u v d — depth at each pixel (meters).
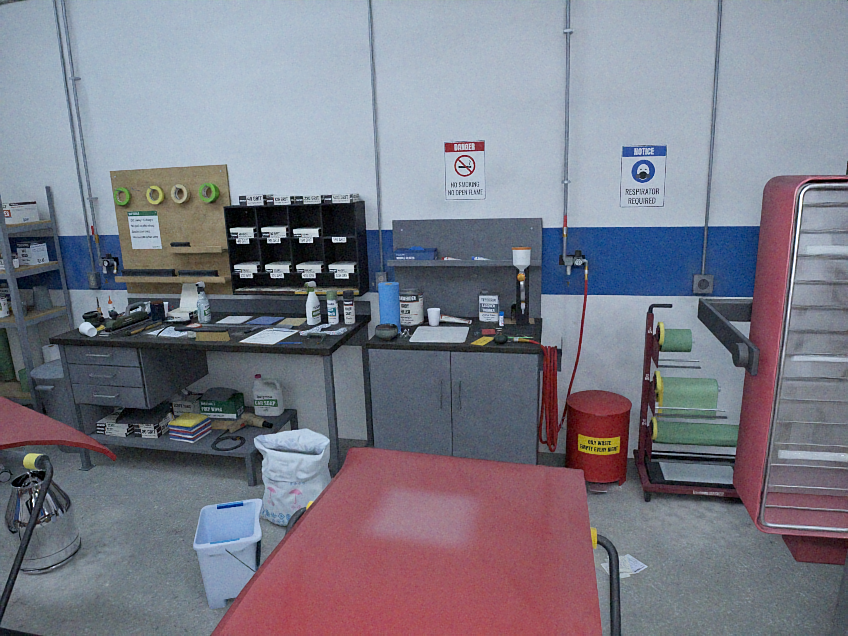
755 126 3.020
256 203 3.571
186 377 3.821
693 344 3.366
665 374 3.444
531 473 1.787
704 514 2.989
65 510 2.750
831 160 2.976
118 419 3.619
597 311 3.444
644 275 3.334
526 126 3.280
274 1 3.418
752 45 2.931
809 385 0.780
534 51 3.174
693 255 3.248
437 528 1.463
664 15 2.989
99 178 3.975
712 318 0.914
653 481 3.118
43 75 3.881
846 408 0.776
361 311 3.745
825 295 0.748
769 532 0.748
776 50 2.912
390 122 3.443
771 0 2.862
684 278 3.289
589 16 3.070
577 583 1.247
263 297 3.913
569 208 3.337
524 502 1.604
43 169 4.061
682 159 3.140
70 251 4.177
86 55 3.773
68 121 3.923
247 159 3.699
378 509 1.554
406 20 3.282
